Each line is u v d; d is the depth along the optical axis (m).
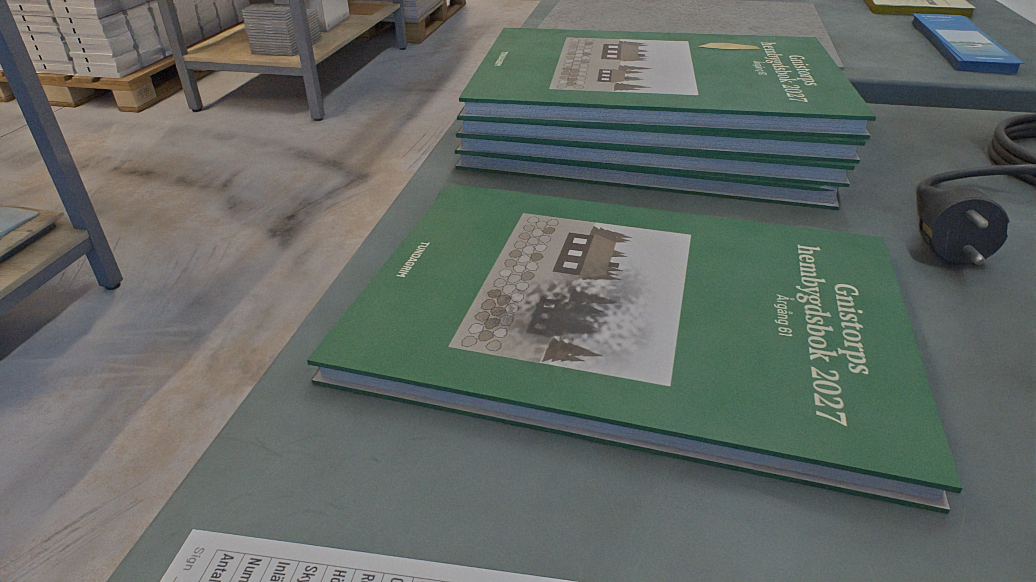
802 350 0.284
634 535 0.228
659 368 0.276
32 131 1.642
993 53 0.637
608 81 0.443
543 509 0.237
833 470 0.241
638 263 0.340
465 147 0.451
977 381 0.288
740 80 0.442
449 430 0.267
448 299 0.316
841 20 0.779
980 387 0.285
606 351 0.285
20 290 1.622
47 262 1.686
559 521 0.233
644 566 0.219
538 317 0.304
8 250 1.662
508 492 0.243
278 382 0.291
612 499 0.240
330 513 0.236
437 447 0.260
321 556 0.222
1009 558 0.220
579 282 0.327
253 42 2.900
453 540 0.227
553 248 0.352
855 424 0.250
